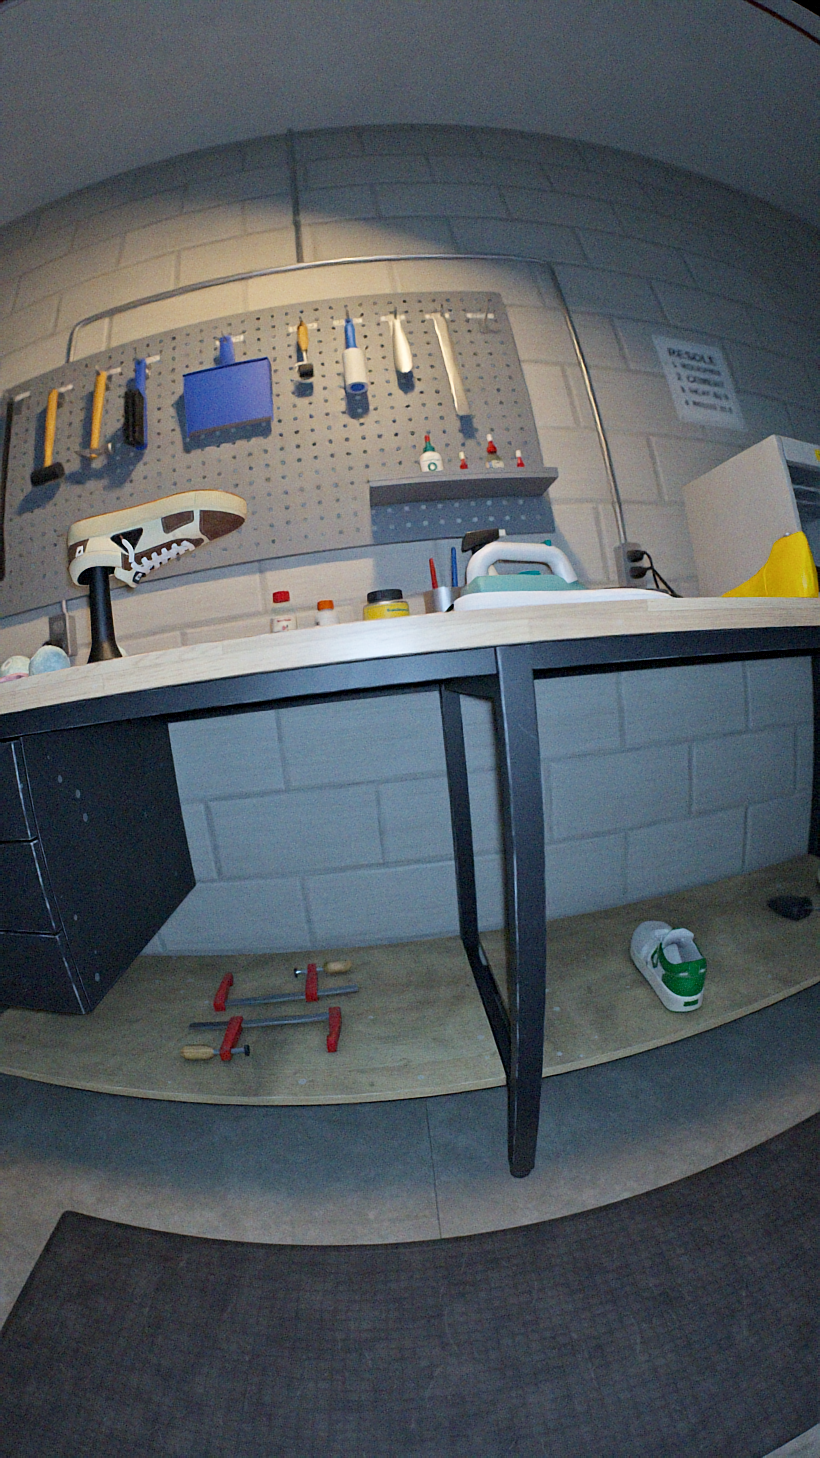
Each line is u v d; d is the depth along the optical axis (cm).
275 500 110.4
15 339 104.7
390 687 111.4
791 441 65.5
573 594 60.6
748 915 97.9
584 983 90.4
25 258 99.9
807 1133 51.0
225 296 105.2
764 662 116.3
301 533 111.3
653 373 107.5
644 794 120.1
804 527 99.1
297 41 49.4
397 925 123.5
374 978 104.9
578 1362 27.0
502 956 106.7
